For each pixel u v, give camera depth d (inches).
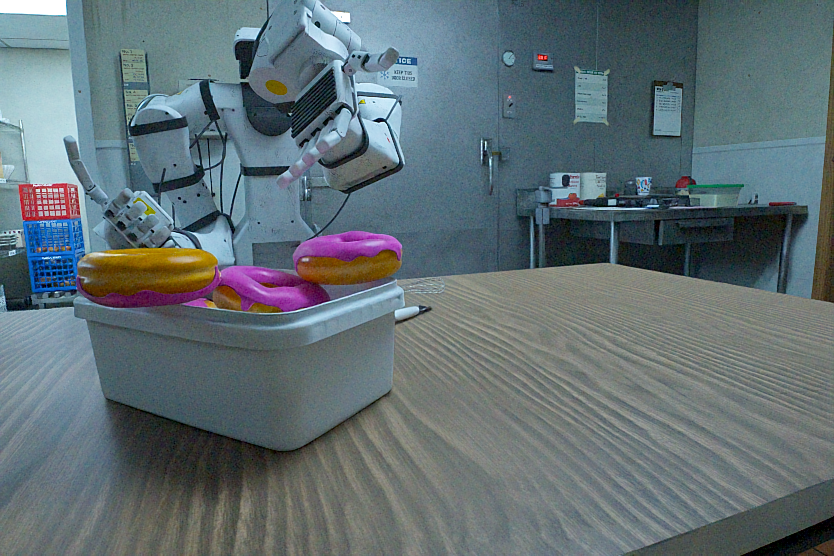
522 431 15.66
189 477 13.37
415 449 14.71
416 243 101.11
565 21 107.12
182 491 12.72
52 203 167.44
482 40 99.88
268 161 44.08
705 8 117.65
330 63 22.97
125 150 81.96
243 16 85.24
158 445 15.14
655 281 40.27
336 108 21.52
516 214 109.62
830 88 93.95
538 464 13.72
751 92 109.34
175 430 16.13
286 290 16.95
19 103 159.90
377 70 20.71
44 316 32.53
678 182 118.09
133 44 80.10
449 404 17.81
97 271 13.76
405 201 99.10
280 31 23.83
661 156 121.59
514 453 14.34
